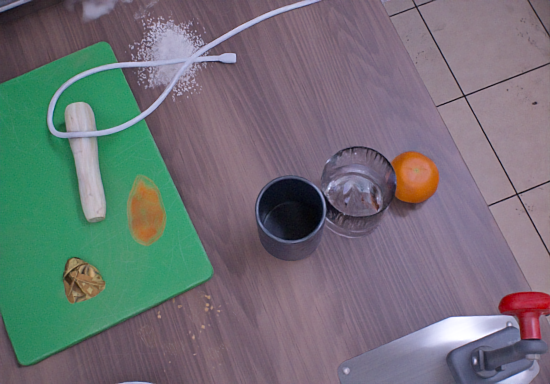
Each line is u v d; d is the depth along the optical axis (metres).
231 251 0.867
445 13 2.022
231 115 0.925
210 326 0.839
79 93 0.925
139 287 0.842
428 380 0.810
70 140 0.879
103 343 0.834
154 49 0.958
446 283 0.850
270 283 0.854
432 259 0.860
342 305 0.844
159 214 0.870
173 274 0.846
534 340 0.614
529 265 1.785
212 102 0.932
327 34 0.962
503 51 1.980
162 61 0.944
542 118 1.913
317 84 0.938
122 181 0.885
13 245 0.861
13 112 0.918
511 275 0.852
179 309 0.846
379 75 0.940
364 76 0.940
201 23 0.970
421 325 0.835
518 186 1.853
